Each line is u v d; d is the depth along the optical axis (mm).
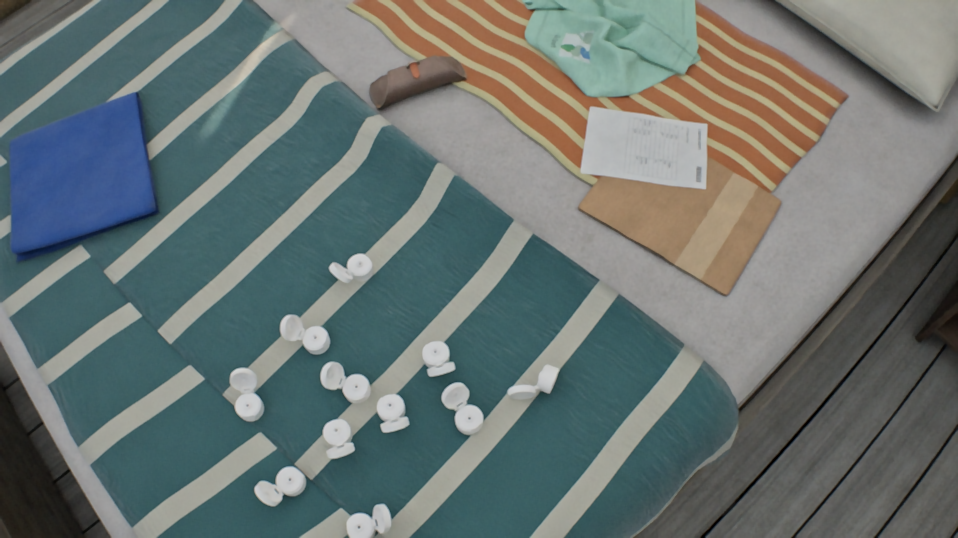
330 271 1189
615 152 1290
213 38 1440
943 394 1642
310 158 1293
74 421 1071
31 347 1128
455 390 1054
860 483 1551
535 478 1029
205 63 1409
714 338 1130
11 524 1182
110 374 1108
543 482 1024
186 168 1290
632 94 1352
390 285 1176
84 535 1512
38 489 1425
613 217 1226
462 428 1048
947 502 1517
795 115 1334
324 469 1038
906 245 1839
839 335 1724
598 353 1116
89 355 1123
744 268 1187
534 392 1062
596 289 1129
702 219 1222
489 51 1410
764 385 1309
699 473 1236
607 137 1309
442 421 1072
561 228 1227
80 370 1110
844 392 1655
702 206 1232
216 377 1104
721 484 1564
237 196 1259
